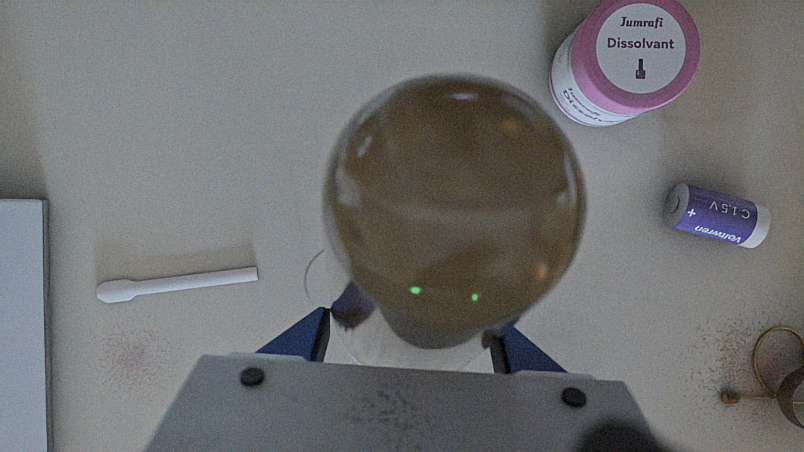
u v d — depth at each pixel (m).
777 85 0.317
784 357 0.323
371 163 0.106
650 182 0.321
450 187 0.102
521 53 0.321
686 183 0.321
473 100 0.110
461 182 0.102
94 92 0.328
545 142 0.109
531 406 0.133
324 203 0.115
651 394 0.325
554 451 0.120
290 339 0.182
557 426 0.127
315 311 0.203
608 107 0.268
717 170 0.320
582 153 0.322
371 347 0.159
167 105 0.327
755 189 0.320
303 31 0.324
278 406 0.129
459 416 0.129
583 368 0.326
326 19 0.323
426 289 0.104
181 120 0.327
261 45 0.324
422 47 0.322
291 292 0.329
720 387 0.324
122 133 0.328
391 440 0.121
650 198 0.322
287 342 0.179
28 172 0.331
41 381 0.324
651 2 0.257
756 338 0.323
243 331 0.330
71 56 0.328
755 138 0.319
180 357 0.332
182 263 0.330
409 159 0.104
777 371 0.323
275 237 0.328
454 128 0.106
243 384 0.135
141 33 0.326
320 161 0.326
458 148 0.105
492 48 0.321
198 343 0.331
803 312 0.322
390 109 0.111
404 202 0.102
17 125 0.330
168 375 0.333
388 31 0.322
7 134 0.330
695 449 0.326
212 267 0.330
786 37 0.316
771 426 0.324
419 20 0.322
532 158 0.106
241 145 0.327
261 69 0.325
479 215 0.101
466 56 0.322
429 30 0.322
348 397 0.133
